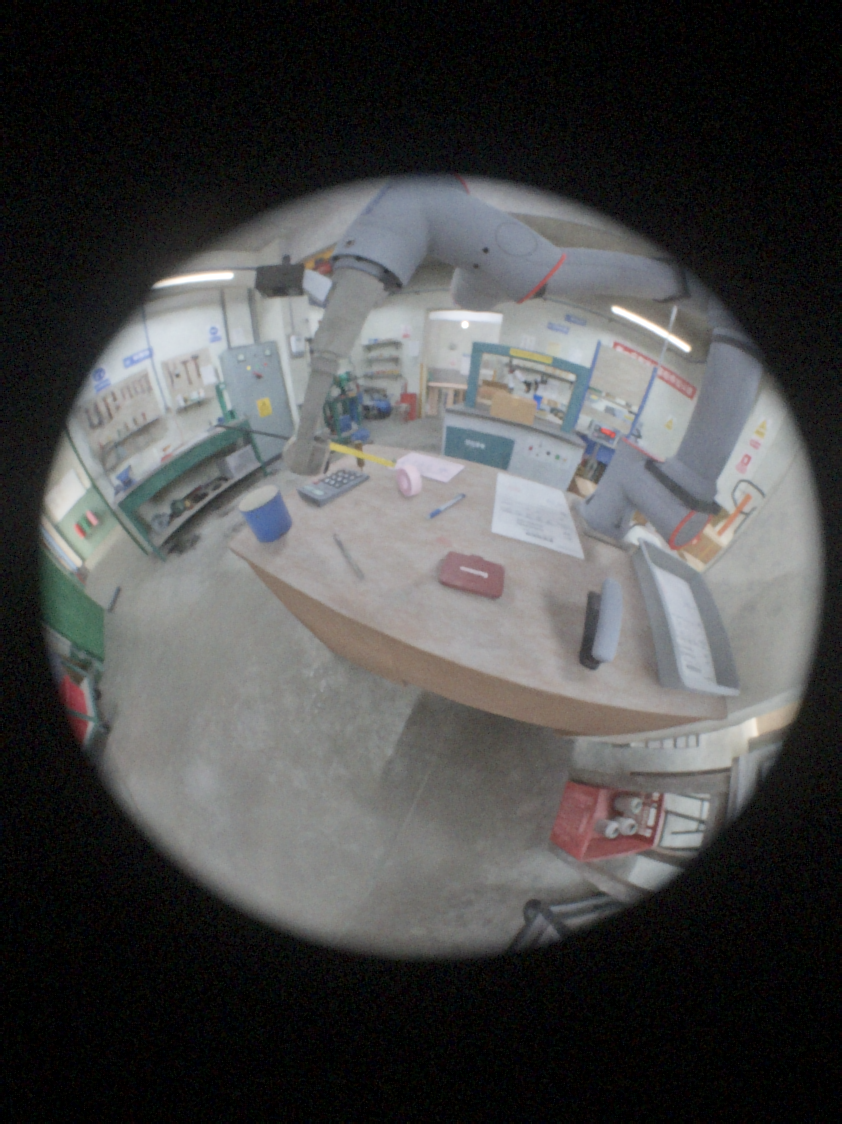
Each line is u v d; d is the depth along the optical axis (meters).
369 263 0.064
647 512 0.284
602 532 0.417
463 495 0.476
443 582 0.313
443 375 6.438
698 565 0.629
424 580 0.326
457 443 1.499
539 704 0.328
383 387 3.633
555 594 0.320
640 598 0.320
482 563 0.334
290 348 1.584
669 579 0.343
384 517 0.420
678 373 1.250
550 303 1.536
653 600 0.285
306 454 0.192
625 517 0.374
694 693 0.180
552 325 1.817
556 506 0.496
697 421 0.130
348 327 0.094
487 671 0.241
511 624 0.284
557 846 0.339
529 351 0.955
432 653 0.255
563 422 1.234
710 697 0.164
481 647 0.261
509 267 0.069
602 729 0.392
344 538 0.376
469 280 0.105
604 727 0.367
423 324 2.442
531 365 2.377
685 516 0.200
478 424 1.344
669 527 0.234
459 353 5.602
